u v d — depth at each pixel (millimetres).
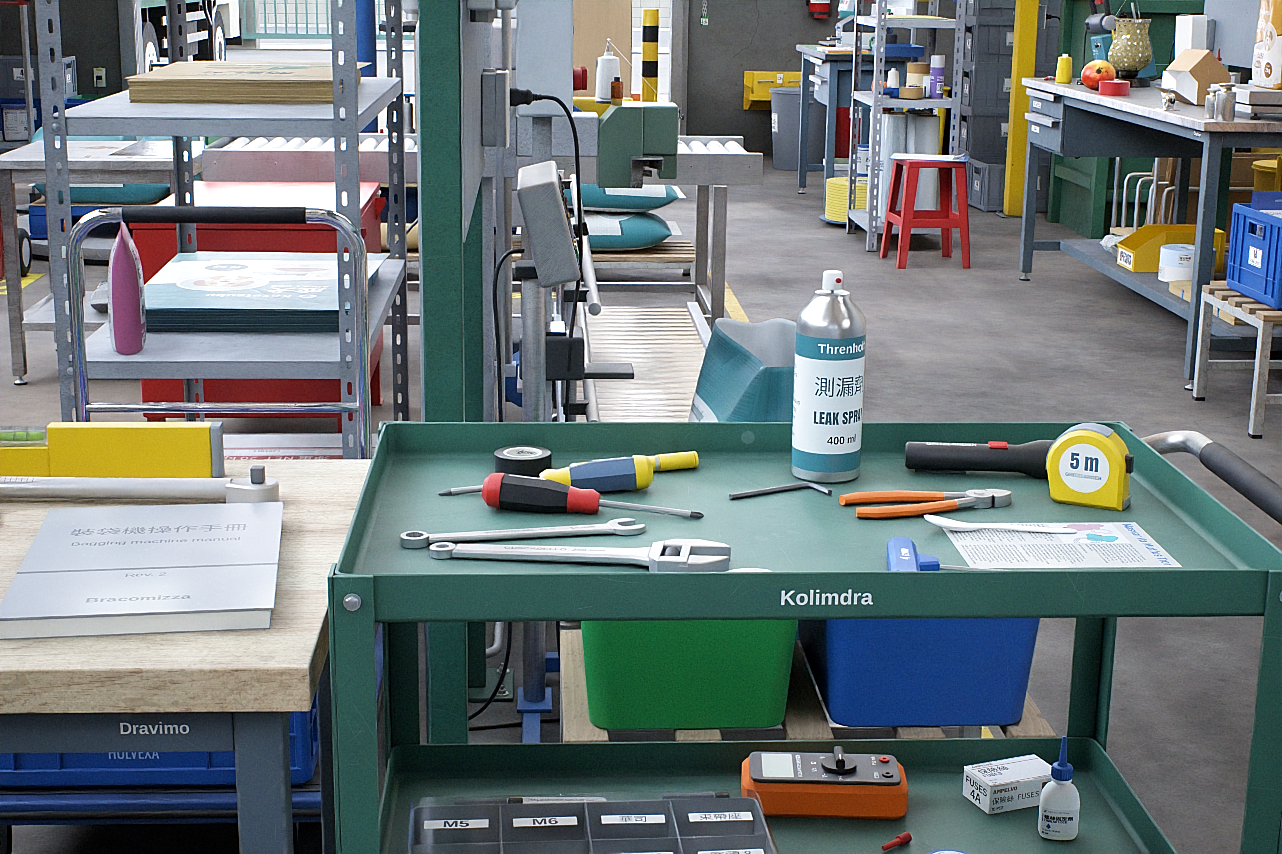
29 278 7625
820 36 12699
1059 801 1792
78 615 1437
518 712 3139
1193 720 3295
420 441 1839
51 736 1419
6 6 12350
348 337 3603
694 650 2438
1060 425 1872
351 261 3344
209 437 1872
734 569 1490
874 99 8468
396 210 4518
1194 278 5807
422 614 1390
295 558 1637
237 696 1388
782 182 11340
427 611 1390
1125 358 6355
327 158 5597
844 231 9290
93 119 3260
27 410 5419
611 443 1850
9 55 12056
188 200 4969
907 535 1614
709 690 2459
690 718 2471
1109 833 1821
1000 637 2456
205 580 1521
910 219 8132
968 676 2473
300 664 1392
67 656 1400
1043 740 1957
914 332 6754
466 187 2377
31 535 1691
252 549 1602
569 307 3519
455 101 2282
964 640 2455
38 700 1380
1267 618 1425
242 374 3388
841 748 1876
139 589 1497
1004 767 1893
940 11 12702
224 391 4678
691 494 1729
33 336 6472
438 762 1925
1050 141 7441
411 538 1558
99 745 1423
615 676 2444
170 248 4582
